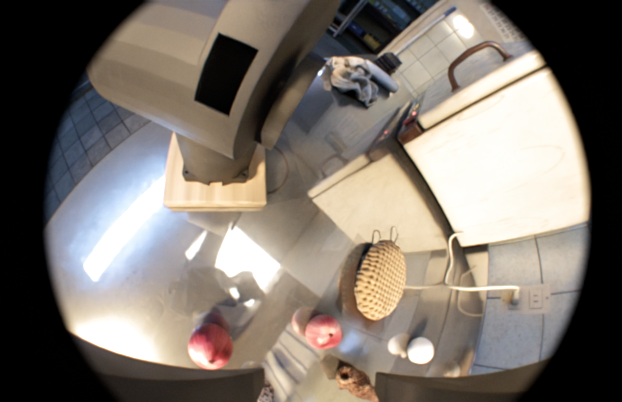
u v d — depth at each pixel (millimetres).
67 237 57
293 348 141
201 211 131
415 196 316
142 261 96
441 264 326
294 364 136
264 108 53
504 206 239
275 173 174
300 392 129
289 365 134
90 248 70
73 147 403
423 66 771
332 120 240
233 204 137
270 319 139
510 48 115
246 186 142
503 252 295
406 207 288
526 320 160
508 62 103
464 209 309
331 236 192
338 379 136
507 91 127
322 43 1955
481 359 187
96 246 74
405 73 869
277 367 128
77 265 59
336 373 144
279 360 131
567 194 123
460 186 283
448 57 637
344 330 173
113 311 71
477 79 155
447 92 225
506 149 181
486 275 287
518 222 232
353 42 2646
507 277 252
